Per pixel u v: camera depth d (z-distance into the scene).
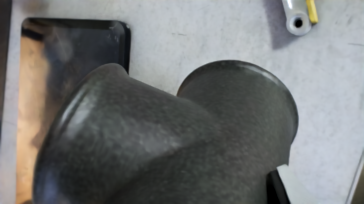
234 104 0.093
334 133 0.203
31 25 0.311
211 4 0.236
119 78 0.090
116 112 0.080
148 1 0.260
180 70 0.250
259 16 0.220
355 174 0.200
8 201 0.359
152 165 0.074
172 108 0.085
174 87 0.254
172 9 0.250
